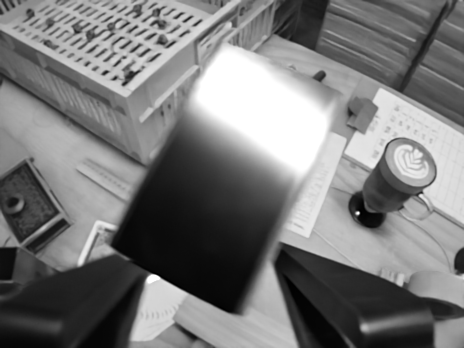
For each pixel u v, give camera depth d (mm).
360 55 945
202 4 729
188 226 84
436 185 549
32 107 581
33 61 471
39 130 554
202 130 90
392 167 389
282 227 84
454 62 786
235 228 84
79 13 723
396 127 611
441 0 746
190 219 84
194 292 80
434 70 842
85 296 75
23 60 511
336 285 87
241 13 553
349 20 880
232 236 83
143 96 430
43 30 688
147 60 642
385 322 68
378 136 595
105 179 504
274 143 89
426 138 604
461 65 779
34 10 727
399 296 76
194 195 86
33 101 589
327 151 570
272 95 93
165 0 762
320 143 89
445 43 768
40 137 547
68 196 493
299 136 90
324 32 951
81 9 732
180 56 459
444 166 573
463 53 758
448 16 713
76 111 544
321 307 90
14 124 558
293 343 350
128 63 635
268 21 673
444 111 914
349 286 86
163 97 468
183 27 705
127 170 525
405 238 497
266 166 88
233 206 85
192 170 87
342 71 686
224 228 84
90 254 444
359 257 477
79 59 656
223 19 510
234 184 86
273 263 140
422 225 511
